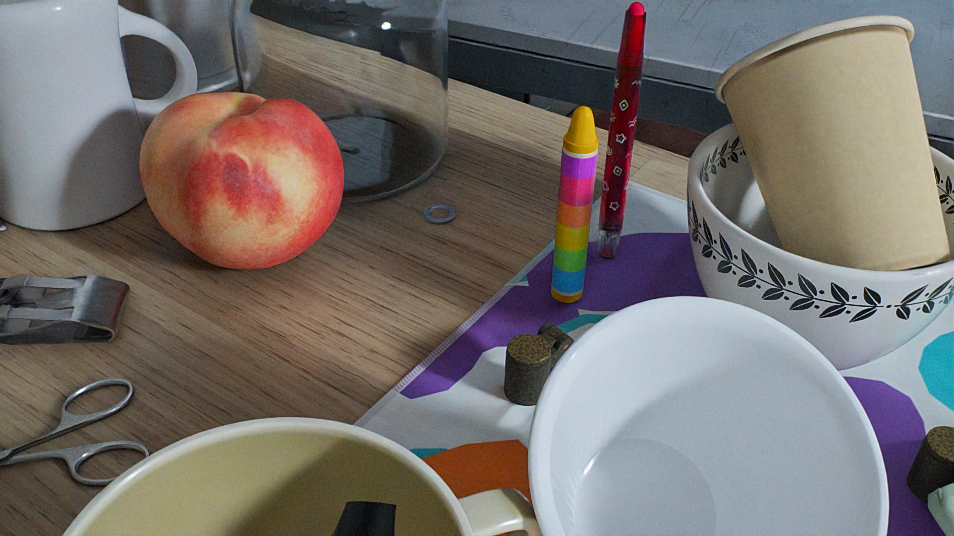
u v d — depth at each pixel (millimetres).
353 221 496
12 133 454
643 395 319
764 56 355
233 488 283
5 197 480
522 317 435
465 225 495
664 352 303
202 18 549
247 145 411
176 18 542
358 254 473
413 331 428
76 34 436
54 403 389
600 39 727
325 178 433
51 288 428
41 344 417
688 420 327
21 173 467
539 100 2280
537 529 264
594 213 503
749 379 305
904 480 362
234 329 427
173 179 420
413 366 410
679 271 464
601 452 334
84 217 484
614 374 301
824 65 346
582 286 440
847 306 340
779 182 361
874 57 345
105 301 425
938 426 351
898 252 338
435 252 476
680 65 698
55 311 415
